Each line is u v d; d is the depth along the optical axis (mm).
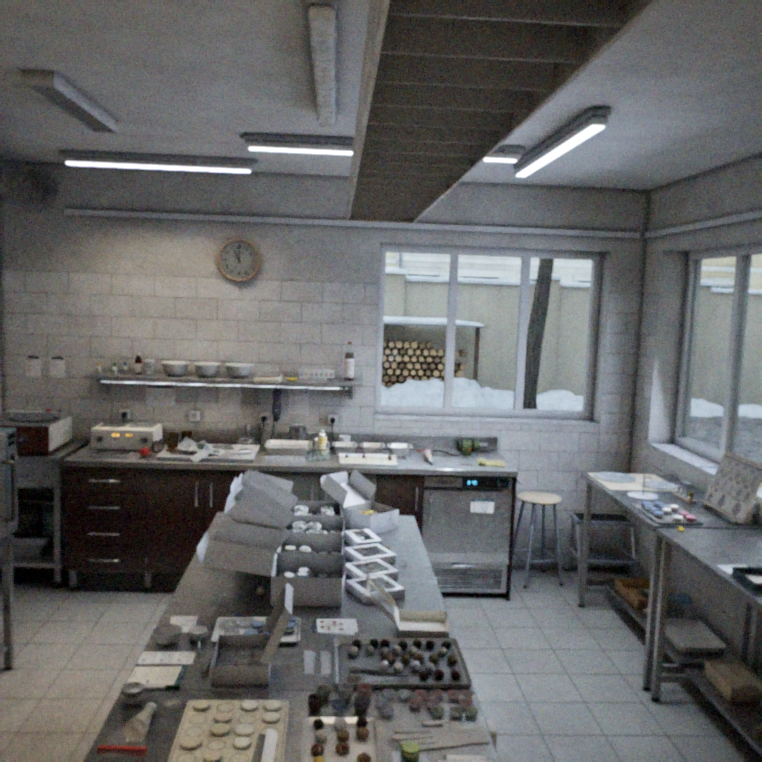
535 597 5384
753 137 3839
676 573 5090
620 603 5331
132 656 4314
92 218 5542
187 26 2511
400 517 3996
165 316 5638
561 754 3529
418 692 2224
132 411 5699
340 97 3350
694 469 4882
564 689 4122
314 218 5622
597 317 5995
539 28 431
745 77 2845
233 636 2445
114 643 4463
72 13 2429
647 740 3668
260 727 2025
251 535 3039
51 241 5544
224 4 2305
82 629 4628
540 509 5939
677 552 5086
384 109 606
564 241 5733
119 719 2042
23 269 5555
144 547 5131
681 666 4127
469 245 5708
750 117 3439
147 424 5553
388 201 1145
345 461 5261
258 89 3266
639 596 4995
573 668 4361
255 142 4178
